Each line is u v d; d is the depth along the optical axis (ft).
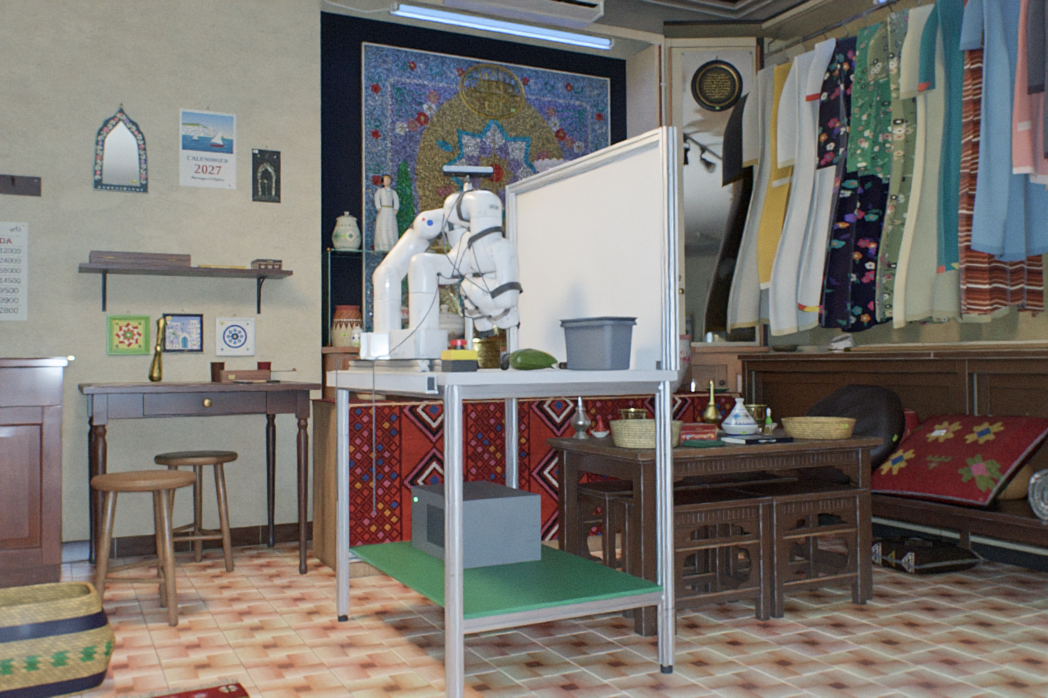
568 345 8.399
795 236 15.264
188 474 9.966
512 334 10.750
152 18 13.368
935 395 13.254
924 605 10.202
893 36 13.754
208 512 13.555
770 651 8.632
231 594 10.921
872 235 14.684
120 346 13.067
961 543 12.731
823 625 9.463
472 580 8.299
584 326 8.210
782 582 9.744
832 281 14.485
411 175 15.990
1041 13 11.574
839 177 14.540
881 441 10.426
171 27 13.479
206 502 13.546
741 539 9.558
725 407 14.273
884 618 9.702
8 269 12.493
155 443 13.259
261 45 14.038
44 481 11.317
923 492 11.024
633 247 8.710
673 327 8.104
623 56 18.052
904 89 13.040
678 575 9.205
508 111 16.827
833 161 14.617
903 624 9.477
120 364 13.081
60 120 12.815
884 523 13.930
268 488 13.708
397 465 11.944
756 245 16.148
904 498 11.396
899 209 13.771
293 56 14.247
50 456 11.351
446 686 7.186
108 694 7.640
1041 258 13.044
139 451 13.164
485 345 13.357
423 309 8.170
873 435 12.281
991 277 12.699
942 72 13.399
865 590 10.257
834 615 9.832
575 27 16.196
